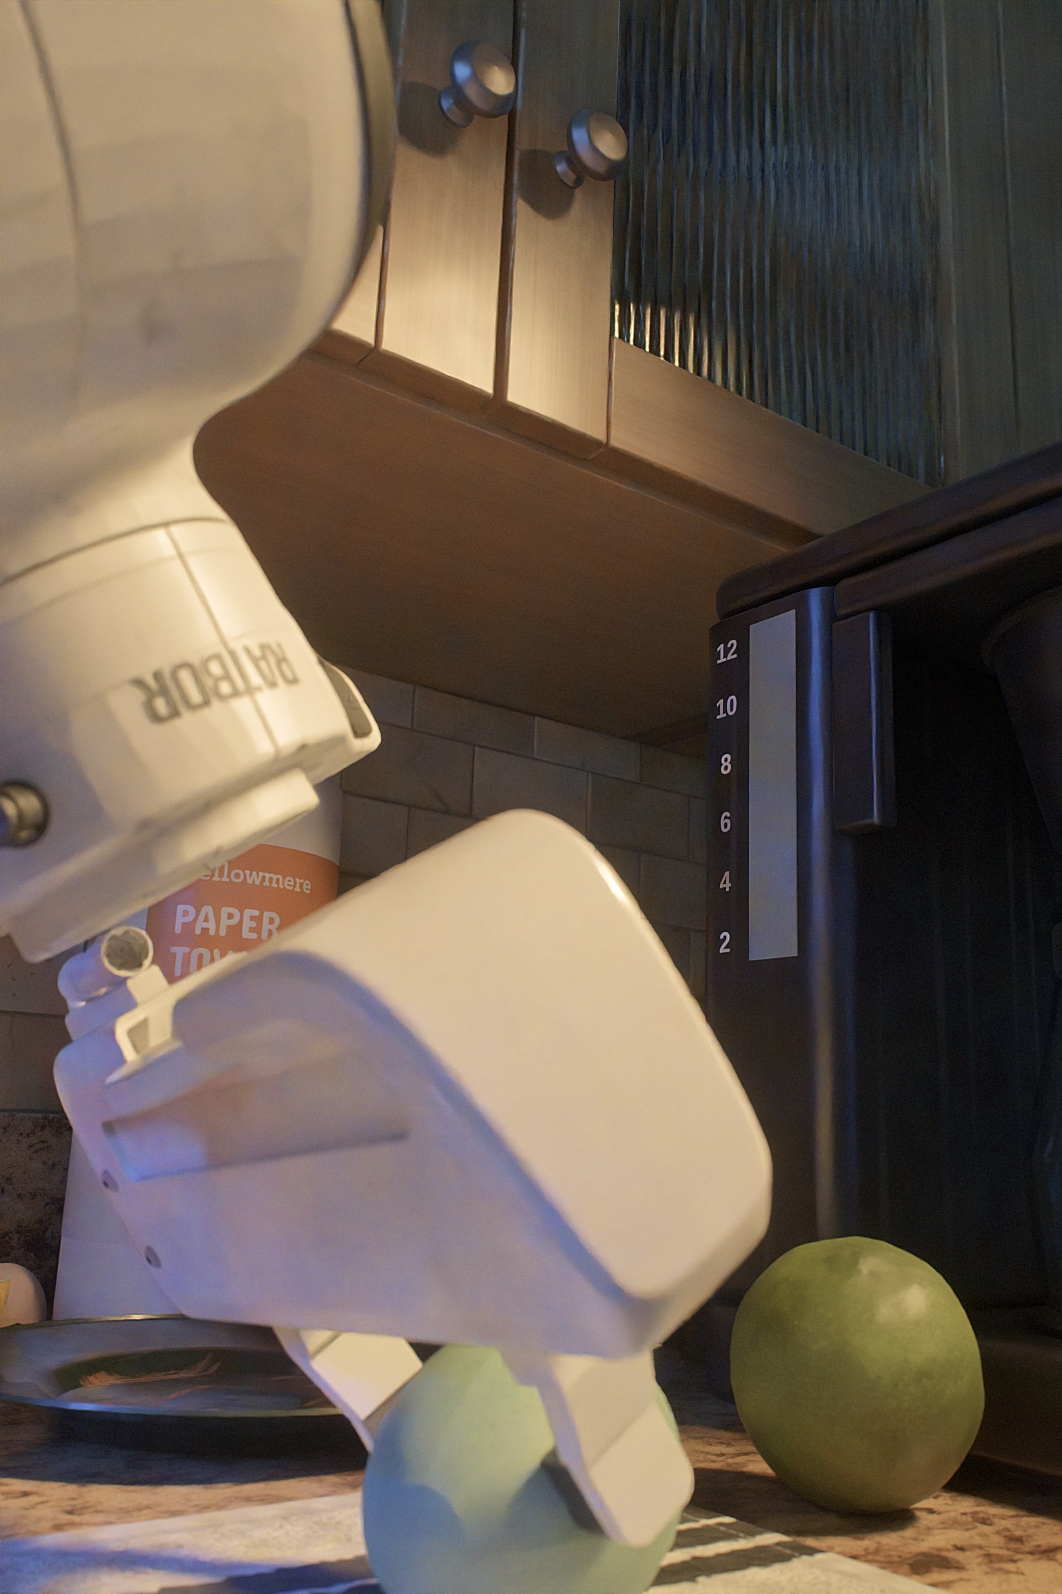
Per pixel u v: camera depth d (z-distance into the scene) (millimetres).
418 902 196
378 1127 215
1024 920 581
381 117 190
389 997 183
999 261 851
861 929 517
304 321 204
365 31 182
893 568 516
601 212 643
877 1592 307
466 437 611
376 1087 210
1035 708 508
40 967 768
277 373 237
